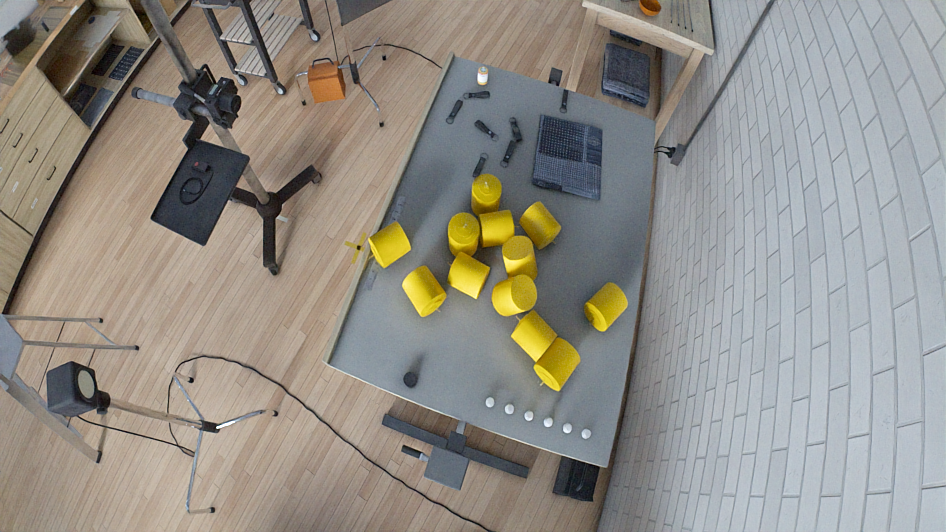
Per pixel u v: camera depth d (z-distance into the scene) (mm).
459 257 1270
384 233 1301
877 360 566
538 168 1497
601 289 1260
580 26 3121
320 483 1884
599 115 1606
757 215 1221
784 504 707
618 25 1993
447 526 1816
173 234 2409
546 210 1342
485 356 1248
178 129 2746
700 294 1541
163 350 2117
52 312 2173
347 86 2851
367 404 2045
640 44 2782
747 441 948
